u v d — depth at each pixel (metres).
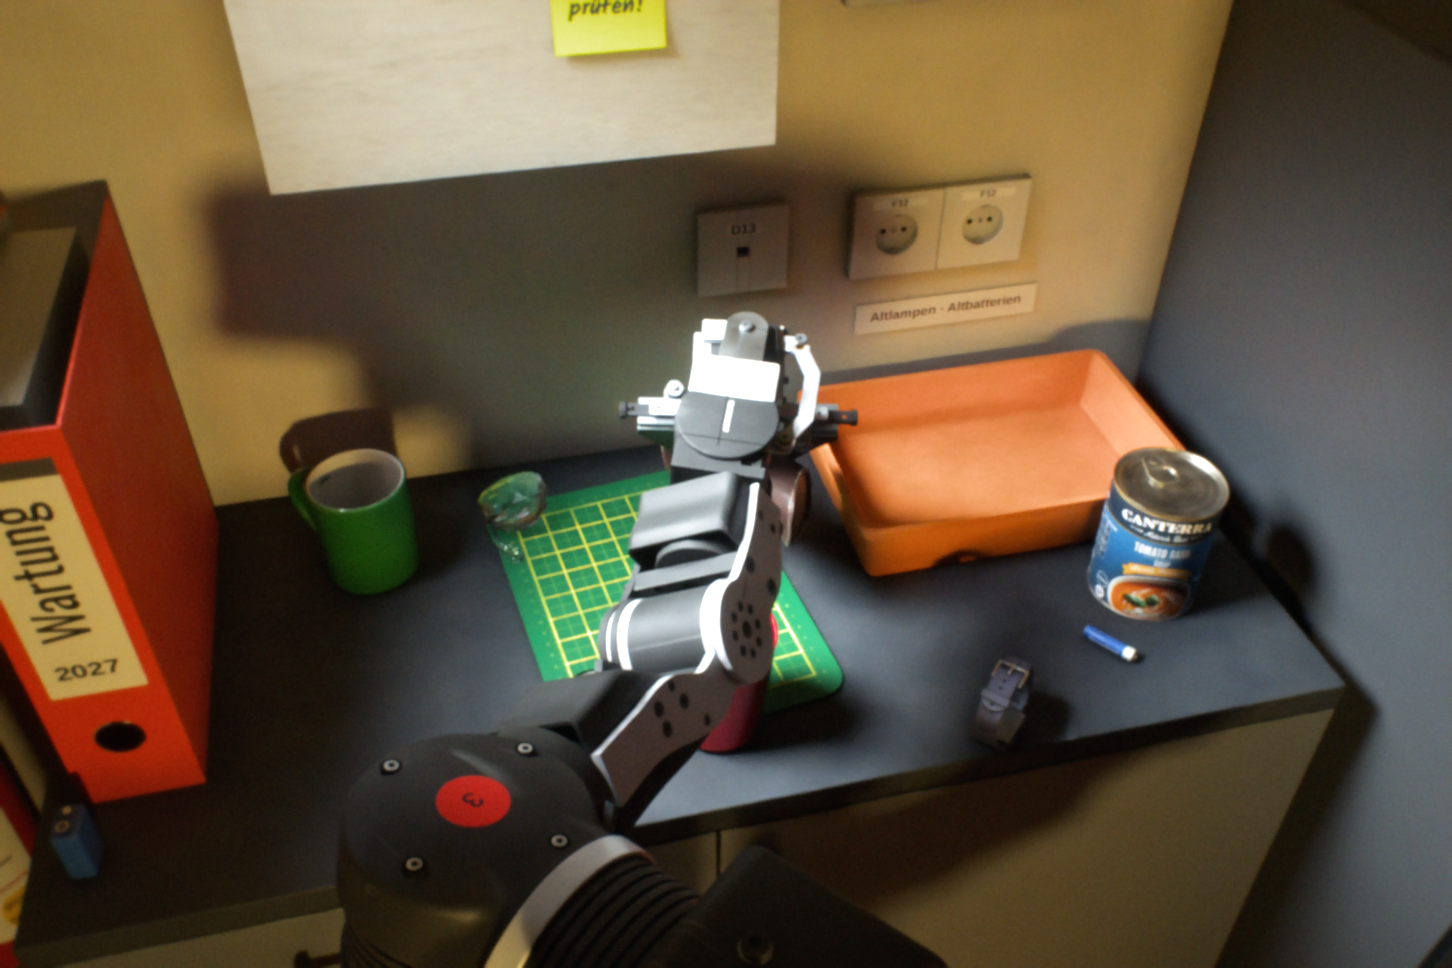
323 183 0.878
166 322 1.025
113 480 0.801
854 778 0.917
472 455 1.178
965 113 1.077
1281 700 0.979
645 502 0.774
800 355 0.831
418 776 0.530
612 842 0.513
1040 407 1.253
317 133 0.856
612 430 1.198
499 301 1.084
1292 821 1.156
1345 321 0.989
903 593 1.063
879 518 1.129
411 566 1.066
